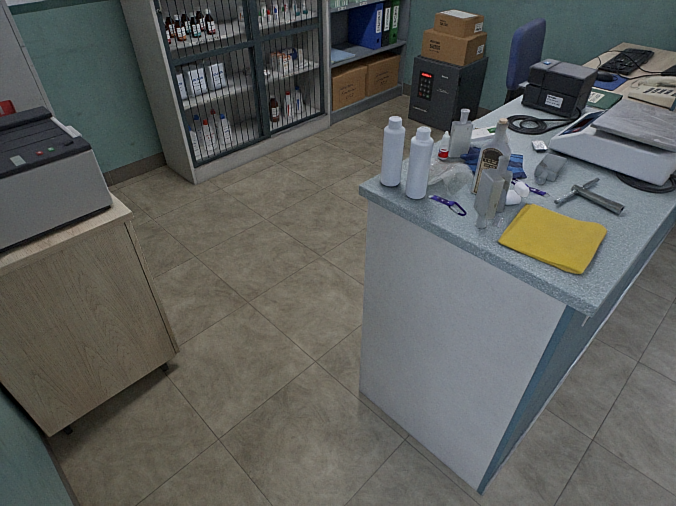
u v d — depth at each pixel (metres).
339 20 3.471
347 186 2.794
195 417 1.601
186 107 2.605
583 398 1.651
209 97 2.619
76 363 1.415
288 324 1.933
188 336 1.885
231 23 2.504
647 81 1.963
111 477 1.442
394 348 1.359
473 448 1.301
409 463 1.472
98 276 1.329
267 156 3.100
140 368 1.622
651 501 1.378
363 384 1.629
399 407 1.512
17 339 1.240
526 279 0.876
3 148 1.197
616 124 1.119
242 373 1.742
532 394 1.021
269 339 1.870
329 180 2.850
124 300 1.434
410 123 3.504
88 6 2.288
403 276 1.161
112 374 1.541
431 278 1.086
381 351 1.424
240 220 2.522
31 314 1.236
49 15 2.190
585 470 1.451
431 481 1.427
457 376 1.194
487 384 1.120
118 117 2.649
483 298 0.991
